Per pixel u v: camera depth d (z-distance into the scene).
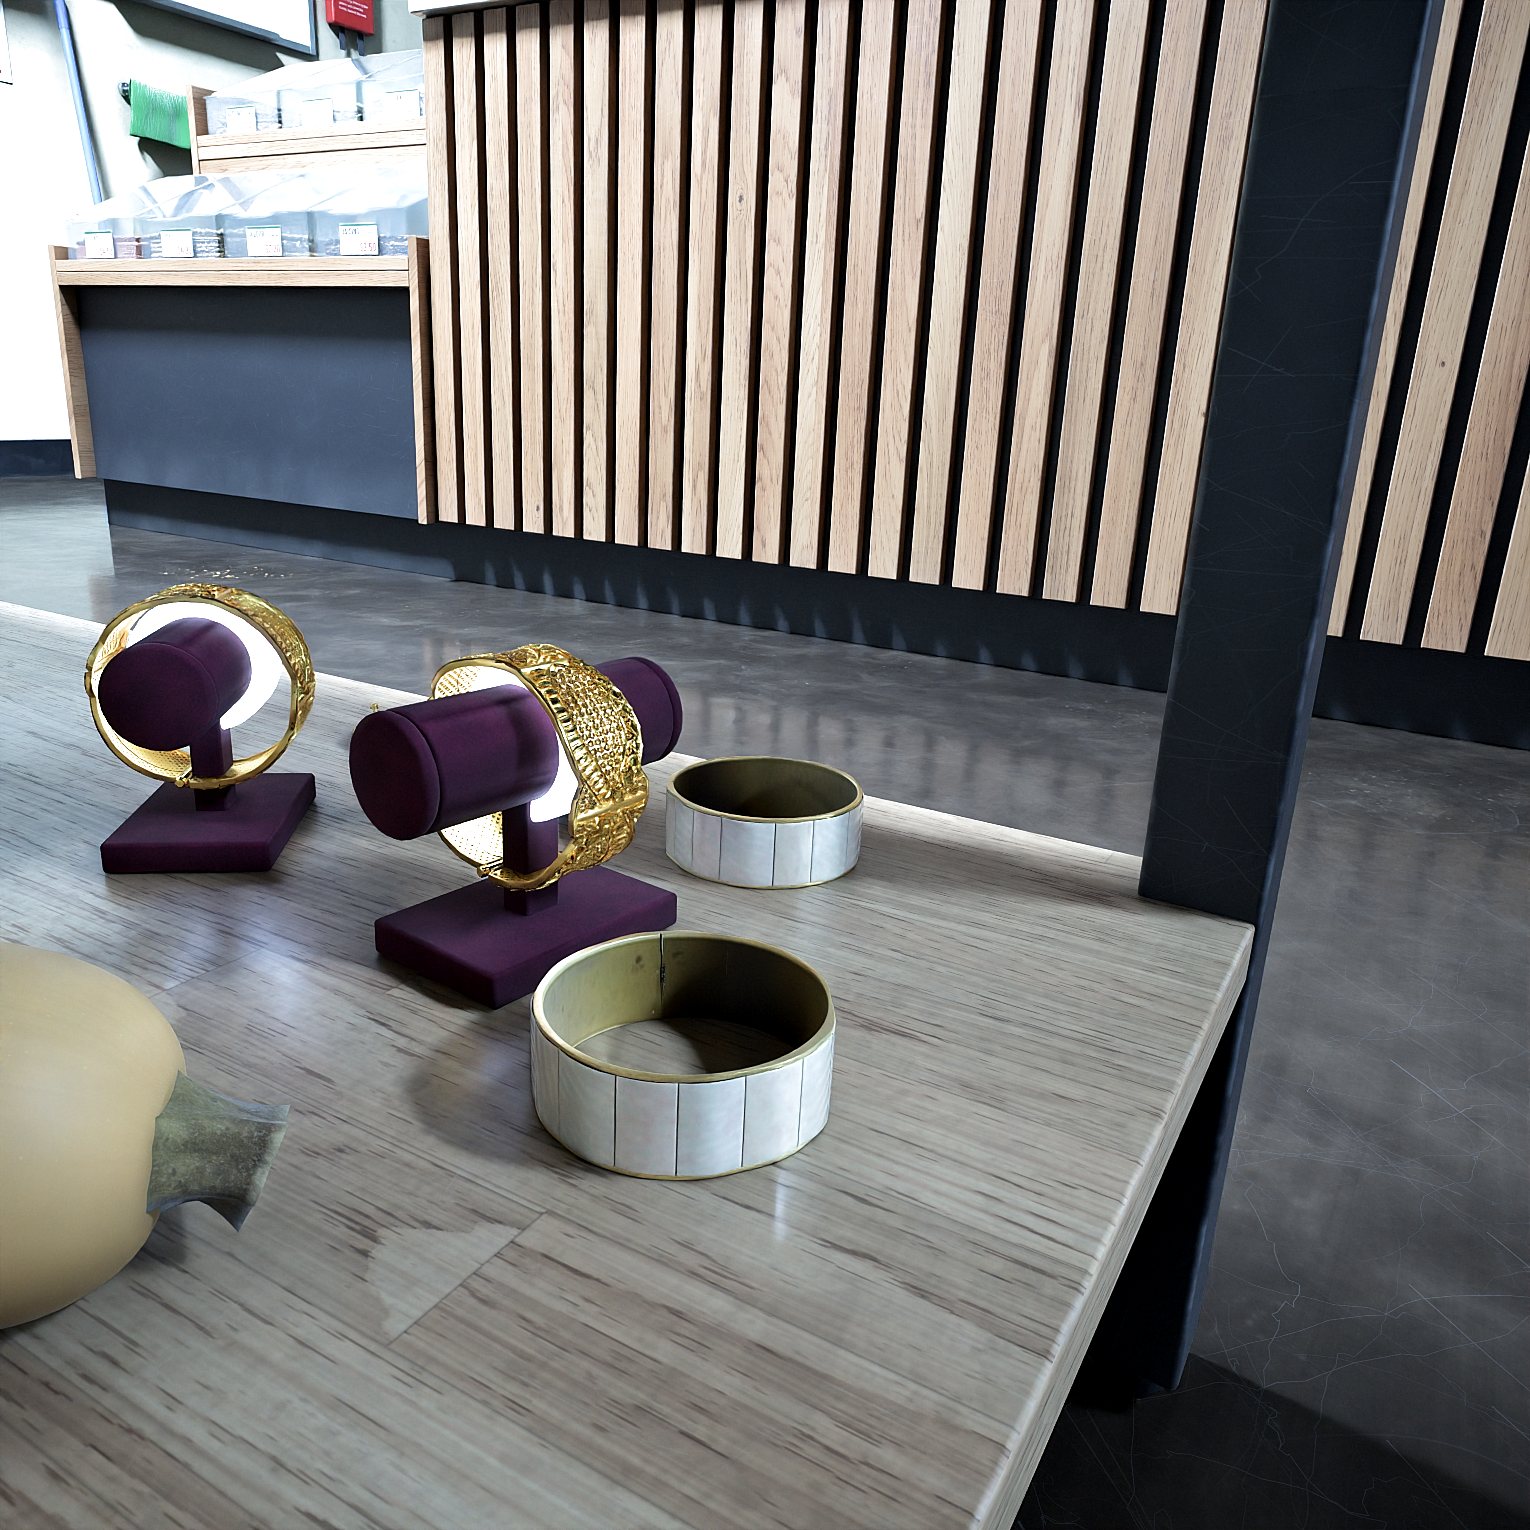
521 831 0.332
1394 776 1.228
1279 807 0.371
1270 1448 0.432
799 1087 0.253
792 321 1.635
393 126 2.298
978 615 1.637
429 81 1.837
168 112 3.529
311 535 2.269
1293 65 0.323
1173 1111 0.285
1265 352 0.343
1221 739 0.374
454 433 1.977
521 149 1.782
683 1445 0.186
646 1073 0.241
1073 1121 0.274
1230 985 0.348
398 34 4.273
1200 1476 0.419
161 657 0.350
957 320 1.515
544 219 1.800
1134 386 1.427
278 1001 0.309
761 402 1.680
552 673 0.316
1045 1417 0.207
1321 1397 0.455
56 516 2.663
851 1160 0.257
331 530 2.238
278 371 2.173
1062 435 1.483
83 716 0.541
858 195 1.541
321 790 0.462
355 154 2.363
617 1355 0.203
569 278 1.793
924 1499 0.179
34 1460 0.179
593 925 0.336
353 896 0.372
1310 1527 0.402
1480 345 1.261
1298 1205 0.563
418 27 4.342
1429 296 1.259
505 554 2.037
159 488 2.465
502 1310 0.211
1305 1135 0.617
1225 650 0.367
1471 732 1.371
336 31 4.057
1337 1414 0.447
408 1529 0.171
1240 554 0.359
